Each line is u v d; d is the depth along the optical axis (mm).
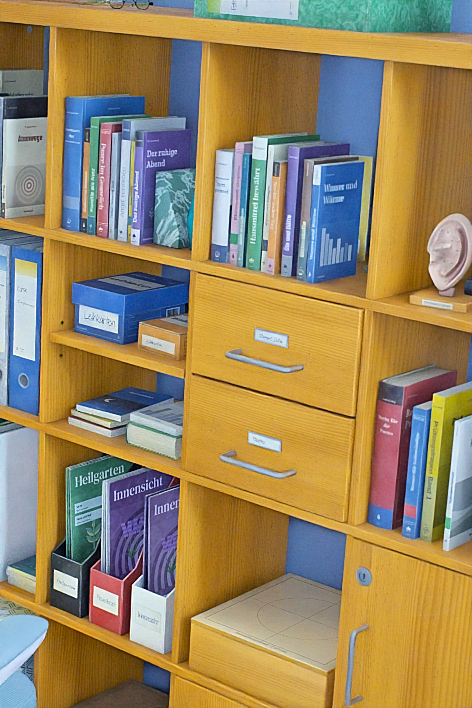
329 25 2353
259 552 2882
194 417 2616
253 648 2630
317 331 2417
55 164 2758
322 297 2402
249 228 2510
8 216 2869
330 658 2584
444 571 2334
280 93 2646
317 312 2411
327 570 2929
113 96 2826
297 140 2523
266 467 2530
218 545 2775
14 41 3095
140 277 2900
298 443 2478
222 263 2560
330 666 2554
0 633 2369
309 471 2473
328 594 2848
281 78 2639
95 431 2838
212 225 2566
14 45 3098
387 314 2387
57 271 2818
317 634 2674
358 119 2717
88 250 2871
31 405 2924
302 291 2426
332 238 2459
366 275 2531
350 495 2437
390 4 2348
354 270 2528
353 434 2415
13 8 2733
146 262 3007
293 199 2452
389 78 2265
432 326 2503
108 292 2765
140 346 2746
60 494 2948
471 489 2376
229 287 2519
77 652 3084
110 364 2985
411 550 2370
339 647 2502
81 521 2943
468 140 2472
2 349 2945
